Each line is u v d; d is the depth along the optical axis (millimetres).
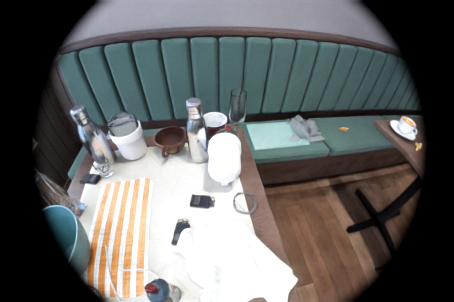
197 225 447
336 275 945
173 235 418
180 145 589
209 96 1136
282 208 1287
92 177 526
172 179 550
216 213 473
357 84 1237
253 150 1074
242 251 401
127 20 908
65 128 1236
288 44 978
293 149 1092
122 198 489
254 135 1174
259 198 512
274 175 1278
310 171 1322
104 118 1127
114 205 471
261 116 1404
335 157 1250
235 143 506
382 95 1357
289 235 1141
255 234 436
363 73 1176
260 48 973
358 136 1217
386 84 1274
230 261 377
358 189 1366
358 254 1029
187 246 392
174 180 547
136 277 346
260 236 432
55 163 1097
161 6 897
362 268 958
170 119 1217
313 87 1207
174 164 595
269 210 485
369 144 1160
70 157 1277
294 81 1153
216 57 979
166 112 1166
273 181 1334
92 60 851
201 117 496
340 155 1191
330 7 1008
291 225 1192
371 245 1065
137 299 315
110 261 364
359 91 1290
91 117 1085
